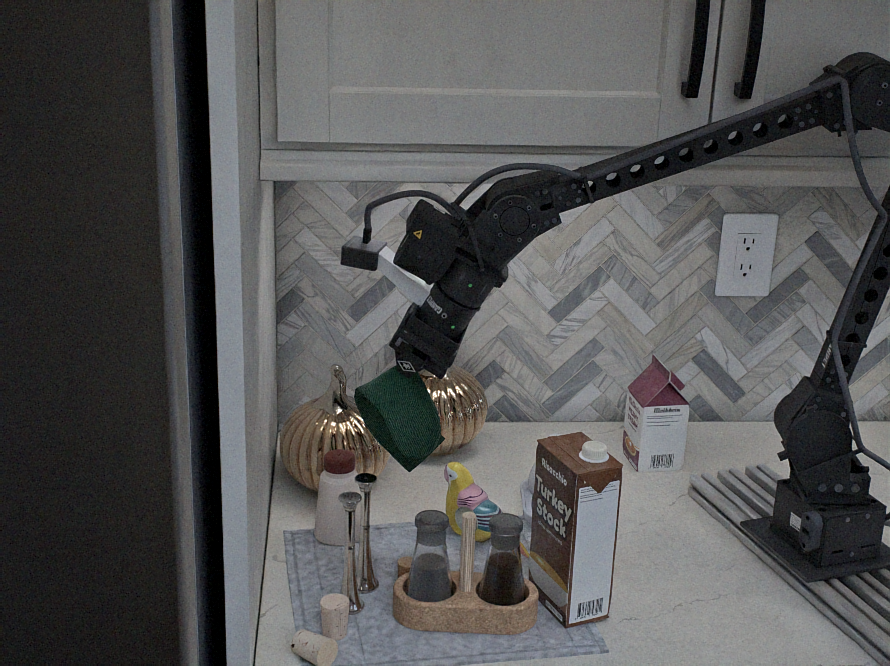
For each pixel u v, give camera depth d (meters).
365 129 1.448
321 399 1.695
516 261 1.854
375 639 1.415
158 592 1.160
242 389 1.231
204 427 1.314
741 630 1.461
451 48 1.432
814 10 1.448
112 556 1.143
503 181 1.435
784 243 1.877
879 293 1.451
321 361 1.888
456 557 1.577
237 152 1.149
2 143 1.006
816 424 1.479
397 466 1.803
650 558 1.598
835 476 1.504
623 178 1.400
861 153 1.524
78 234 1.037
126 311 1.063
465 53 1.435
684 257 1.873
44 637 1.167
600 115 1.463
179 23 1.102
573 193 1.405
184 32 1.138
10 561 1.137
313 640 1.360
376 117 1.444
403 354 1.470
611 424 1.952
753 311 1.911
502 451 1.856
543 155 1.493
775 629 1.466
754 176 1.500
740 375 1.947
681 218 1.850
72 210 1.029
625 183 1.402
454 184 1.808
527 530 1.643
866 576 1.519
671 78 1.453
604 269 1.870
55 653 1.174
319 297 1.851
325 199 1.800
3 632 1.162
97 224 1.035
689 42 1.441
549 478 1.429
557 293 1.877
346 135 1.449
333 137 1.448
